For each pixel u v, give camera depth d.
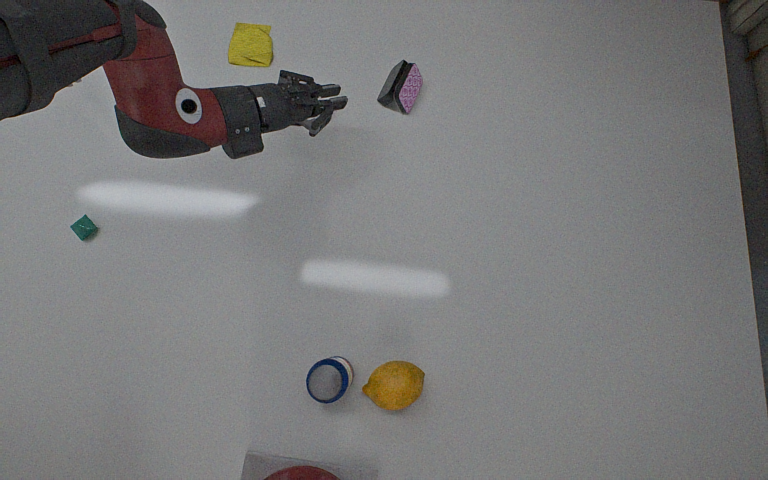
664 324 0.680
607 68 0.821
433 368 0.658
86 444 0.622
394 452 0.623
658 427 0.636
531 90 0.805
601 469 0.619
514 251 0.713
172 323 0.674
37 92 0.293
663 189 0.748
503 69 0.818
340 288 0.692
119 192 0.738
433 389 0.649
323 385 0.537
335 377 0.540
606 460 0.622
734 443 0.631
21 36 0.269
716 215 0.735
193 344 0.665
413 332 0.673
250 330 0.672
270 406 0.640
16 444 0.622
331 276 0.698
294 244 0.713
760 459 0.625
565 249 0.715
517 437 0.630
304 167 0.755
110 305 0.681
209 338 0.668
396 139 0.772
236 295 0.688
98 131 0.772
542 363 0.661
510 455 0.623
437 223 0.726
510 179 0.751
